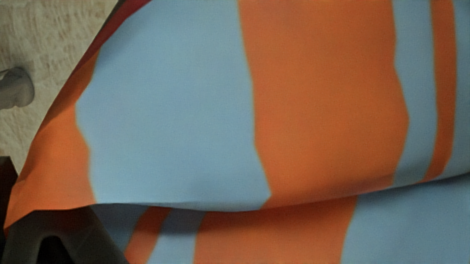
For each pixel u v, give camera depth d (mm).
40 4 514
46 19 515
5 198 122
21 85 538
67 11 499
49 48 522
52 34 515
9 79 542
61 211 115
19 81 538
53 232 112
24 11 527
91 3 483
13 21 538
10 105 539
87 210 114
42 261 111
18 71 543
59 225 113
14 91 537
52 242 113
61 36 510
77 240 110
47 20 515
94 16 484
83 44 499
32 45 533
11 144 584
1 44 555
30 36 531
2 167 122
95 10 482
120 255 106
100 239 109
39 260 110
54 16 509
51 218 114
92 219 112
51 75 529
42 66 532
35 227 113
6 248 111
